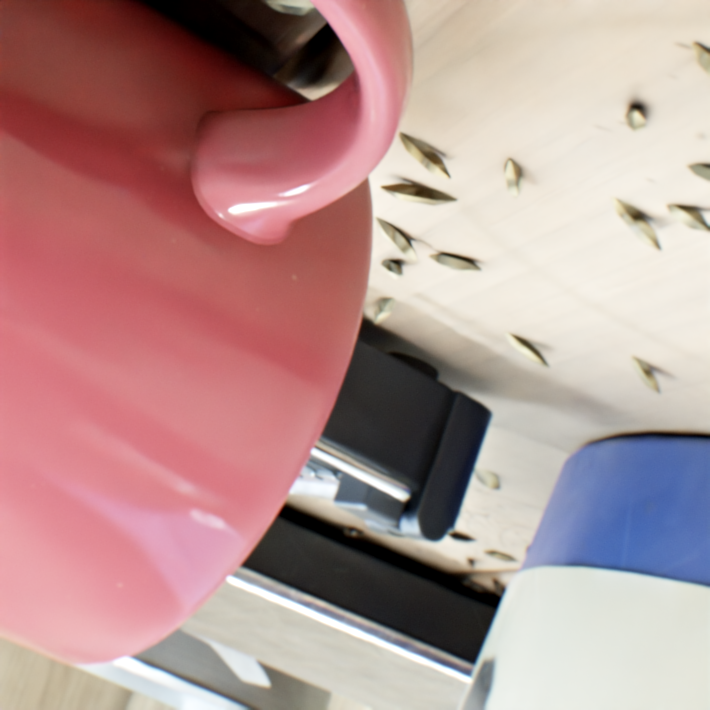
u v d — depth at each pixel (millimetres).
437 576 683
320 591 644
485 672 405
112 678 1554
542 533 415
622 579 373
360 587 646
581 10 231
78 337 234
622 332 340
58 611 252
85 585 247
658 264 302
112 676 1554
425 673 656
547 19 237
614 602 371
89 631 255
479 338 379
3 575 247
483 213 311
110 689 2818
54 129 235
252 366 242
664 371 352
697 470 373
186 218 241
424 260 346
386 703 825
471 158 291
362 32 219
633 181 274
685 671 350
